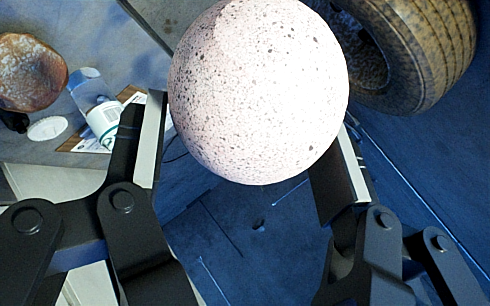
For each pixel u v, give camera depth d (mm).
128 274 66
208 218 6565
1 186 600
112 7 475
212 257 6445
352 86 1706
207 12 86
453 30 1049
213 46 78
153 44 606
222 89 78
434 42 1042
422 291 108
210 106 80
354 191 102
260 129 80
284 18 78
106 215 73
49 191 707
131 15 519
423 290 108
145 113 96
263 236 6344
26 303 59
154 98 101
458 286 89
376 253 88
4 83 380
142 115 100
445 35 1045
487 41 1164
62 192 744
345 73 91
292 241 6244
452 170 2065
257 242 6346
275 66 75
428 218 3195
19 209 68
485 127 1492
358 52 1691
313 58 78
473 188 1979
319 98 81
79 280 615
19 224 65
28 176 681
